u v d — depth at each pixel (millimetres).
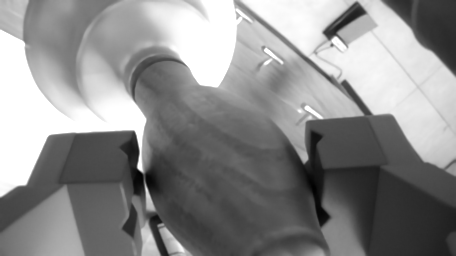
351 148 82
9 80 313
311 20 1677
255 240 69
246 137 84
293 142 792
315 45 1764
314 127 88
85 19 166
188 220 81
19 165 365
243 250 70
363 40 1835
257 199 74
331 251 86
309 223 72
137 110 164
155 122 100
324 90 1439
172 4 161
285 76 1126
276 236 69
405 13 1555
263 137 85
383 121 88
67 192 79
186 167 83
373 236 84
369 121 89
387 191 78
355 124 88
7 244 69
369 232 84
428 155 2641
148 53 150
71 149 86
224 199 76
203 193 79
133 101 160
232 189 77
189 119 91
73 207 81
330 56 1830
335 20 1716
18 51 301
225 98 97
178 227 84
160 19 159
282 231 69
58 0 188
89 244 84
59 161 83
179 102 100
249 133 85
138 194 93
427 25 1457
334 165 79
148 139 99
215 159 81
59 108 210
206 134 86
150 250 505
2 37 290
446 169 2819
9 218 70
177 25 160
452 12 1342
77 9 177
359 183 80
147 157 96
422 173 75
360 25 1692
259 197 75
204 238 77
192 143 86
